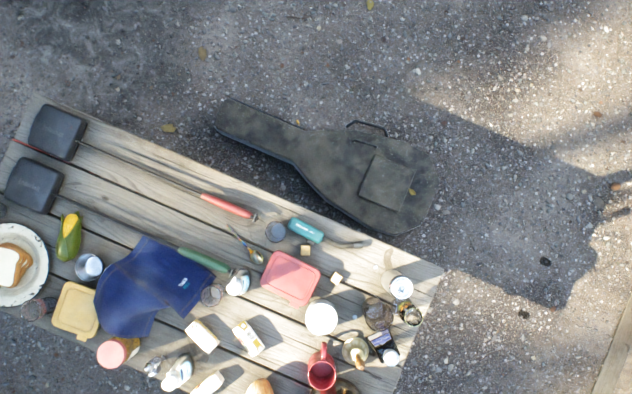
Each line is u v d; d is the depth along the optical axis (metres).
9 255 1.264
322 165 1.937
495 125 2.075
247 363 1.309
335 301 1.314
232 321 1.313
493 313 2.051
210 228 1.320
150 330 1.312
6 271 1.263
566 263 2.058
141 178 1.325
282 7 2.092
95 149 1.286
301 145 1.940
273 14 2.088
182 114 2.076
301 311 1.313
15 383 2.045
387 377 1.308
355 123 2.080
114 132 1.328
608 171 2.070
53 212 1.322
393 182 1.921
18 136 1.328
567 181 2.070
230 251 1.318
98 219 1.321
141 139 1.328
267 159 2.070
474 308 2.056
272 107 2.079
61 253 1.260
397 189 1.920
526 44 2.083
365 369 1.309
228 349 1.311
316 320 1.303
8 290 1.312
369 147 1.939
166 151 1.327
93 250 1.319
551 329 2.048
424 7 2.090
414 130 2.076
